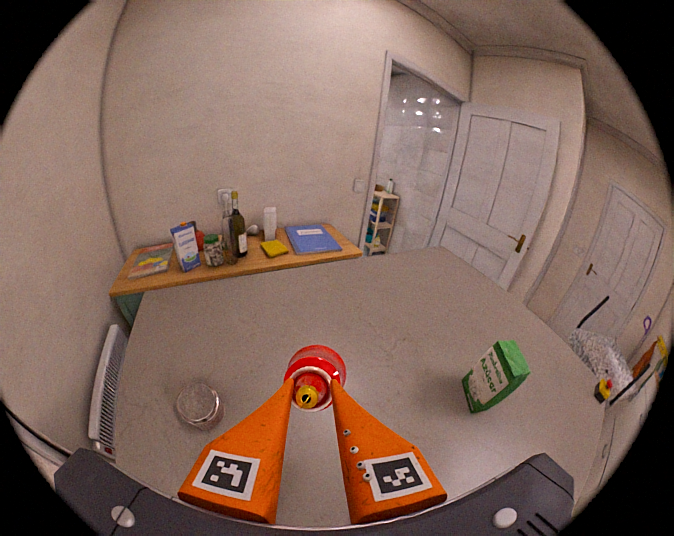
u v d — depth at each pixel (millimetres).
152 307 511
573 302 1312
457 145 1479
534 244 1119
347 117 1056
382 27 738
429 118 1753
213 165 911
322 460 270
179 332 462
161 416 268
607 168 610
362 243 1612
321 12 599
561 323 1459
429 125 1785
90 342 446
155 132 671
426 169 1997
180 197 910
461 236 1686
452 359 475
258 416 67
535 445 204
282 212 1225
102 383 392
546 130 713
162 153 747
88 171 471
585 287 1156
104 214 661
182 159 816
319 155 1127
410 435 311
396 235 2650
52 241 285
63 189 319
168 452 211
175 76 559
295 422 331
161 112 632
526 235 1101
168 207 901
